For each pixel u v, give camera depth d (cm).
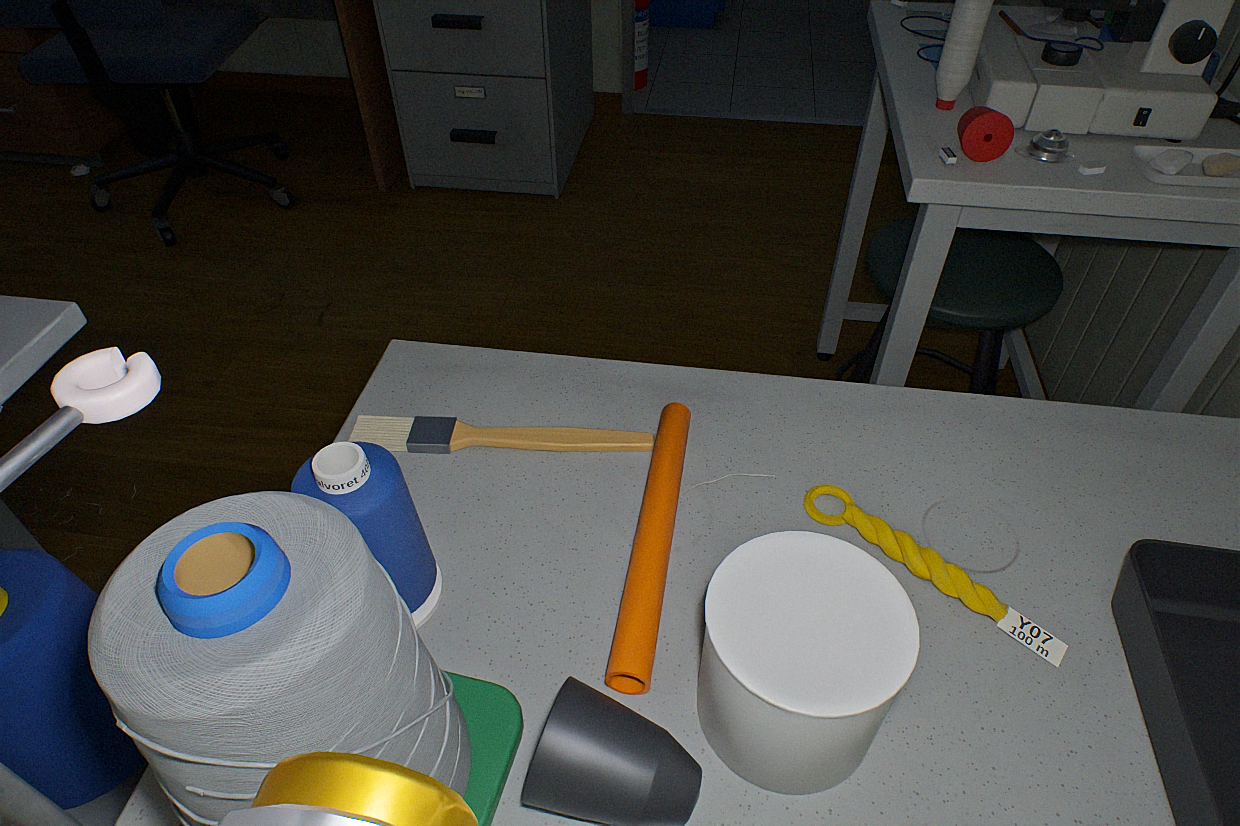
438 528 47.9
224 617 23.0
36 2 179.0
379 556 38.3
